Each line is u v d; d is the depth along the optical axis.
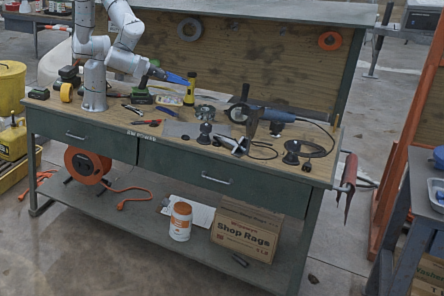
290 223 2.760
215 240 2.343
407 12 4.424
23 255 2.628
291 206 1.827
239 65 2.324
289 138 2.042
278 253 2.255
